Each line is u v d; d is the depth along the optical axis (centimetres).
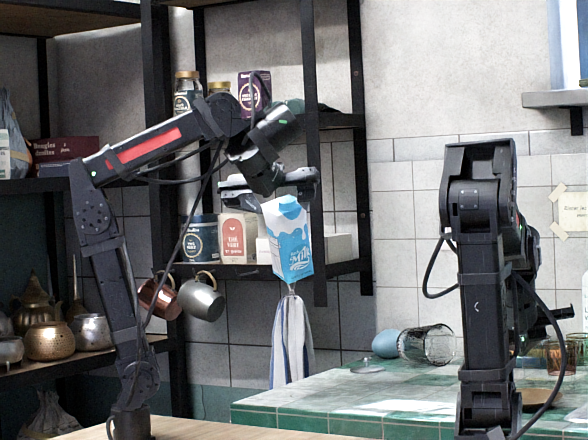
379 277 238.4
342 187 243.1
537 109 218.6
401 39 233.3
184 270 243.3
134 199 274.3
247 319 258.7
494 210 135.3
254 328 257.8
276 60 250.0
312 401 192.7
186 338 268.5
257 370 258.1
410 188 233.2
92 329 243.8
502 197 135.1
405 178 233.6
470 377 141.0
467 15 225.1
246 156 173.8
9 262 270.9
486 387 140.8
